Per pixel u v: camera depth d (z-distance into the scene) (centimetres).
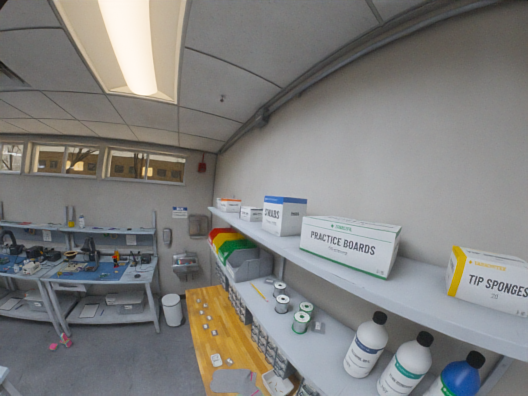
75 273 86.6
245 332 91.1
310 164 64.2
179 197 208.4
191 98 86.2
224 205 107.8
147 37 36.4
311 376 24.3
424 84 24.3
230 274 74.5
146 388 62.5
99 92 56.3
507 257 7.8
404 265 26.1
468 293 10.2
